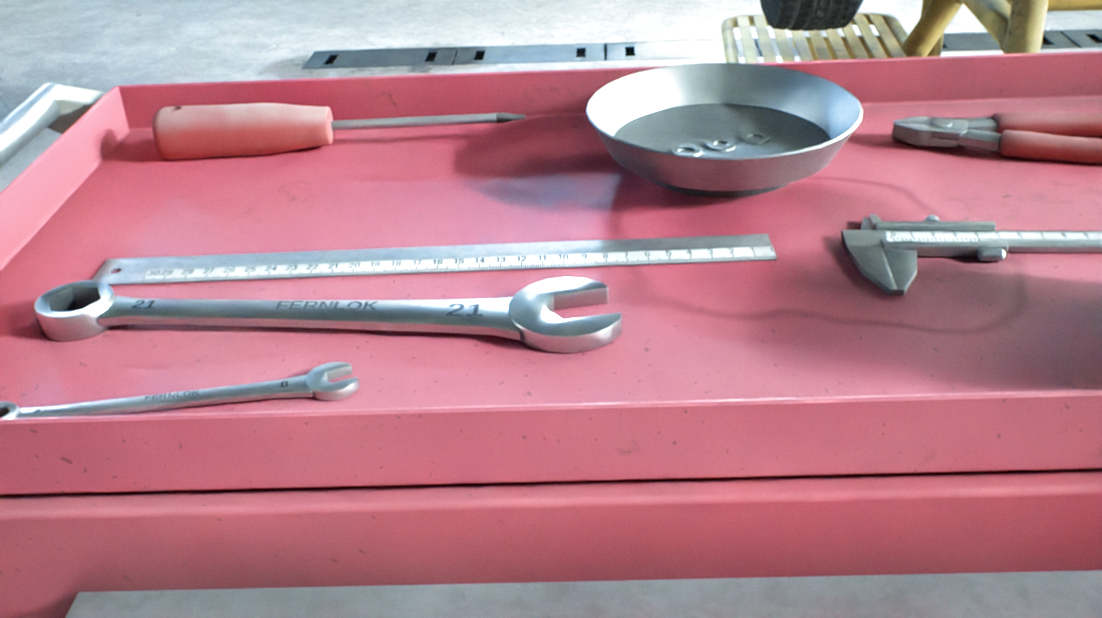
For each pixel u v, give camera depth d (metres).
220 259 0.530
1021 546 0.388
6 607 0.409
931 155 0.607
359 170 0.621
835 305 0.472
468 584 0.400
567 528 0.386
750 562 0.393
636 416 0.367
